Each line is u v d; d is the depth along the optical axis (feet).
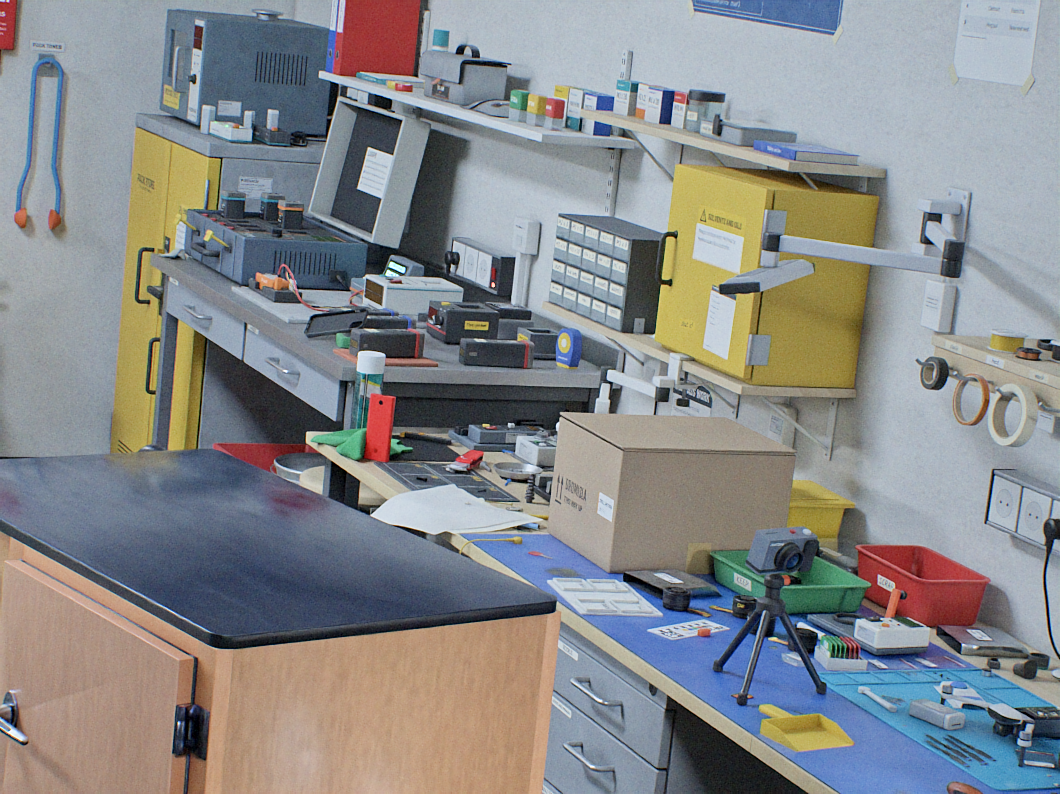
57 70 26.062
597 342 19.874
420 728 11.028
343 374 18.647
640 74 19.427
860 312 16.385
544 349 19.892
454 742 11.165
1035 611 14.639
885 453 16.139
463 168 22.598
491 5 22.098
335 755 10.772
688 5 18.721
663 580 14.941
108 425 27.099
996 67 15.106
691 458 15.274
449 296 20.884
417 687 10.968
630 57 19.549
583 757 14.058
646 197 19.290
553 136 19.013
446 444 18.532
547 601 11.309
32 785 11.411
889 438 16.100
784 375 16.259
